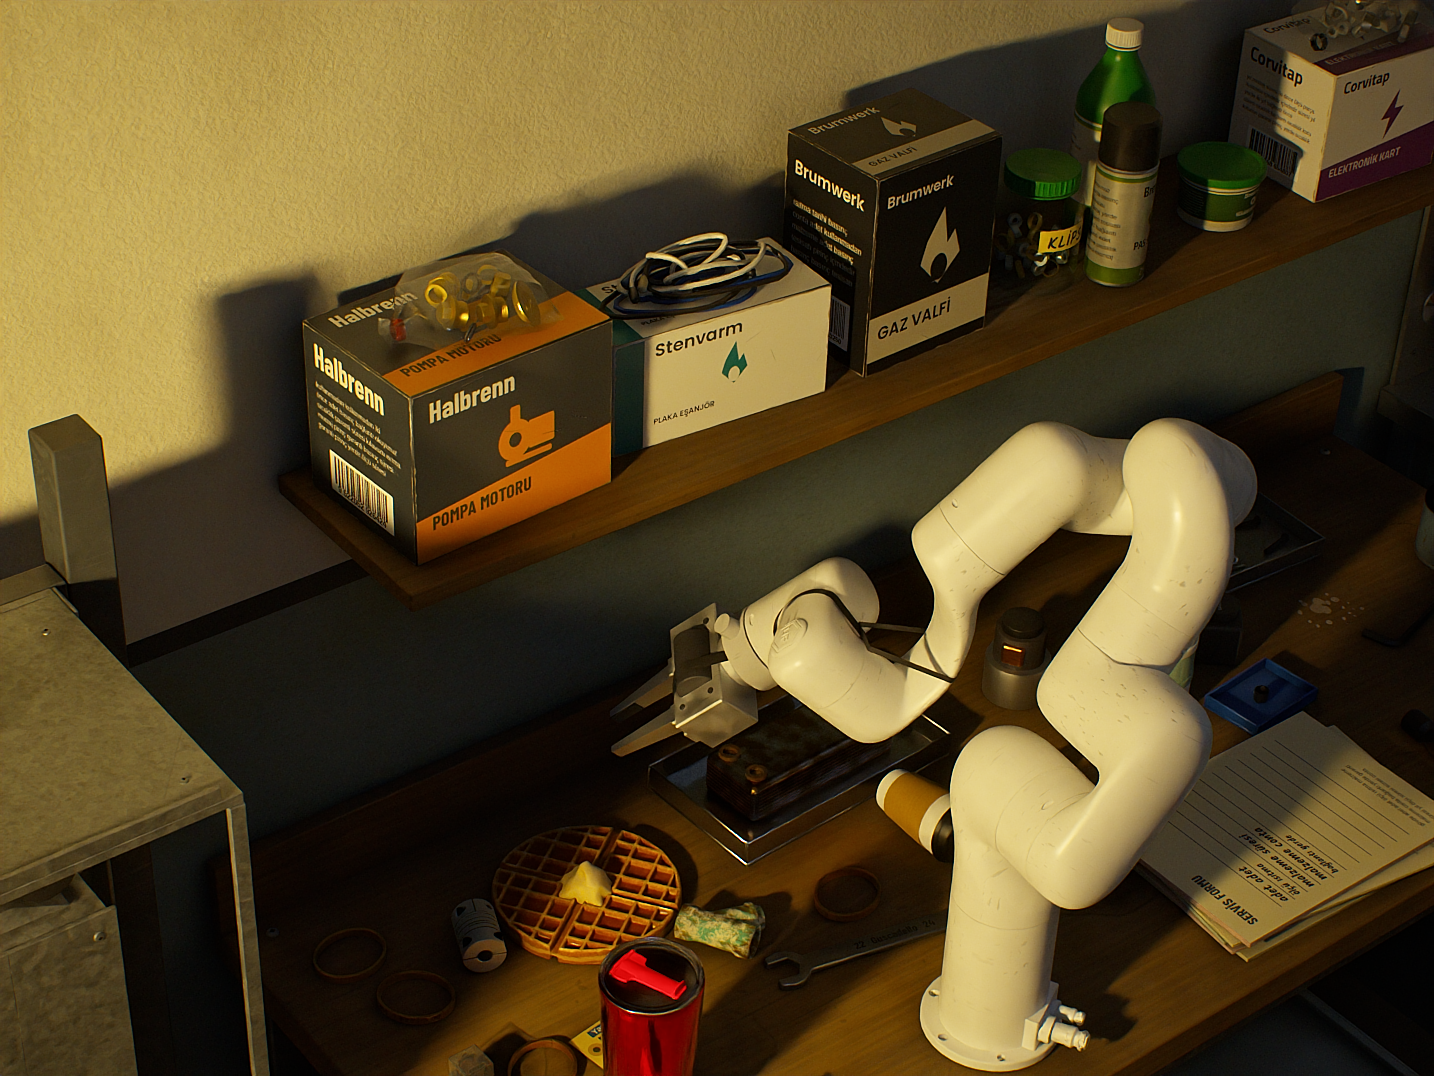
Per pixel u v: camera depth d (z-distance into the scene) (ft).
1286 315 10.203
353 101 7.057
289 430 7.458
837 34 8.030
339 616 7.914
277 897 8.227
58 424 6.347
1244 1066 11.105
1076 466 7.419
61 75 6.489
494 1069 7.754
